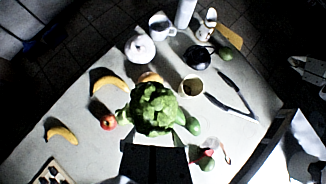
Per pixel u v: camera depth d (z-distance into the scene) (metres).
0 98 1.007
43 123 0.491
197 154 0.503
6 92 1.030
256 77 0.575
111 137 0.500
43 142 0.476
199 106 0.538
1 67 0.991
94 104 0.519
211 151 0.498
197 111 0.534
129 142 0.222
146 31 0.587
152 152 0.194
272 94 0.564
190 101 0.540
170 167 0.173
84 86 0.530
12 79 1.045
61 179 0.445
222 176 0.488
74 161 0.472
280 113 0.633
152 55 0.497
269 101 0.557
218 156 0.504
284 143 0.504
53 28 1.279
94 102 0.521
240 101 0.550
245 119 0.536
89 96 0.524
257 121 0.521
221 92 0.552
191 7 0.451
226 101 0.546
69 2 1.312
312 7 1.372
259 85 0.568
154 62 0.561
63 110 0.507
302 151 0.492
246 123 0.533
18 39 1.027
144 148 0.202
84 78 0.536
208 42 0.592
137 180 0.147
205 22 0.485
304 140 0.510
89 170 0.470
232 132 0.524
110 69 0.548
